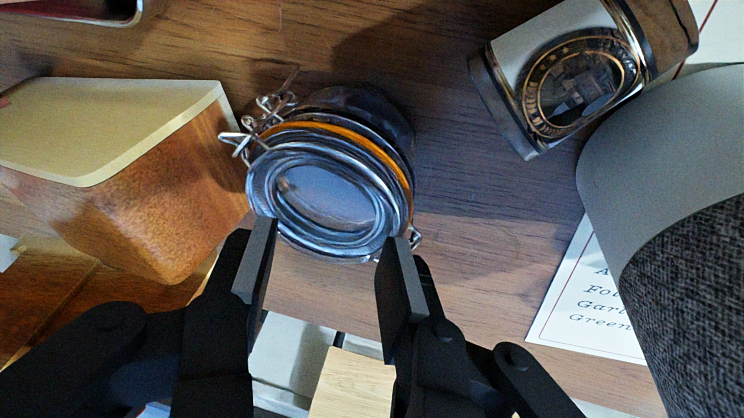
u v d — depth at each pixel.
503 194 0.214
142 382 0.073
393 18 0.161
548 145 0.136
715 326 0.100
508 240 0.240
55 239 0.243
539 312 0.285
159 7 0.170
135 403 0.075
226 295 0.083
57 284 0.215
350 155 0.137
